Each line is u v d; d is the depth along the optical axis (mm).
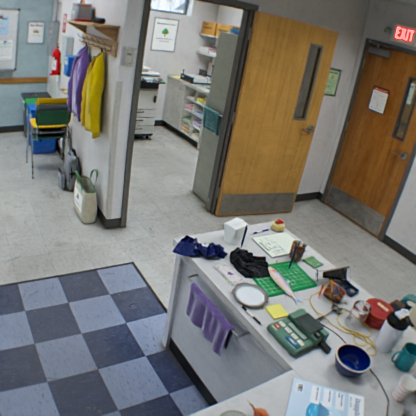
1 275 2589
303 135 3843
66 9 4054
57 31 4403
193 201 4177
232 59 3475
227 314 1709
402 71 3513
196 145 5872
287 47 3276
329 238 3926
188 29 5949
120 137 3046
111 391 1942
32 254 2883
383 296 3125
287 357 1357
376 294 3140
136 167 4768
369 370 1332
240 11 5545
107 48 2873
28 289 2526
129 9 2548
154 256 3160
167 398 1968
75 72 3345
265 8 3103
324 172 4659
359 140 4143
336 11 3509
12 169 4175
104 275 2830
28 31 4698
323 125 4233
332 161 4542
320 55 3436
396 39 3452
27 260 2805
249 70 3264
